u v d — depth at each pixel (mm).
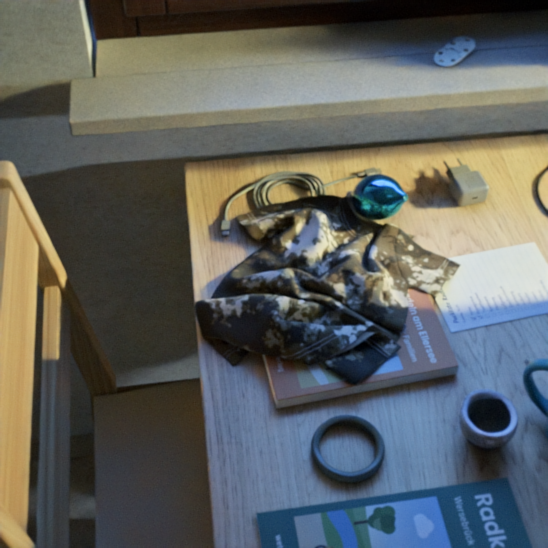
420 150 1232
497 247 1118
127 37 1180
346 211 1148
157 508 1214
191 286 1451
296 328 976
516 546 861
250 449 935
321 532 870
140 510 1212
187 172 1203
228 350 1013
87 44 1131
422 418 960
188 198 1171
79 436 1728
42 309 1450
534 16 1217
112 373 1330
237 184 1188
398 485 909
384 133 1260
